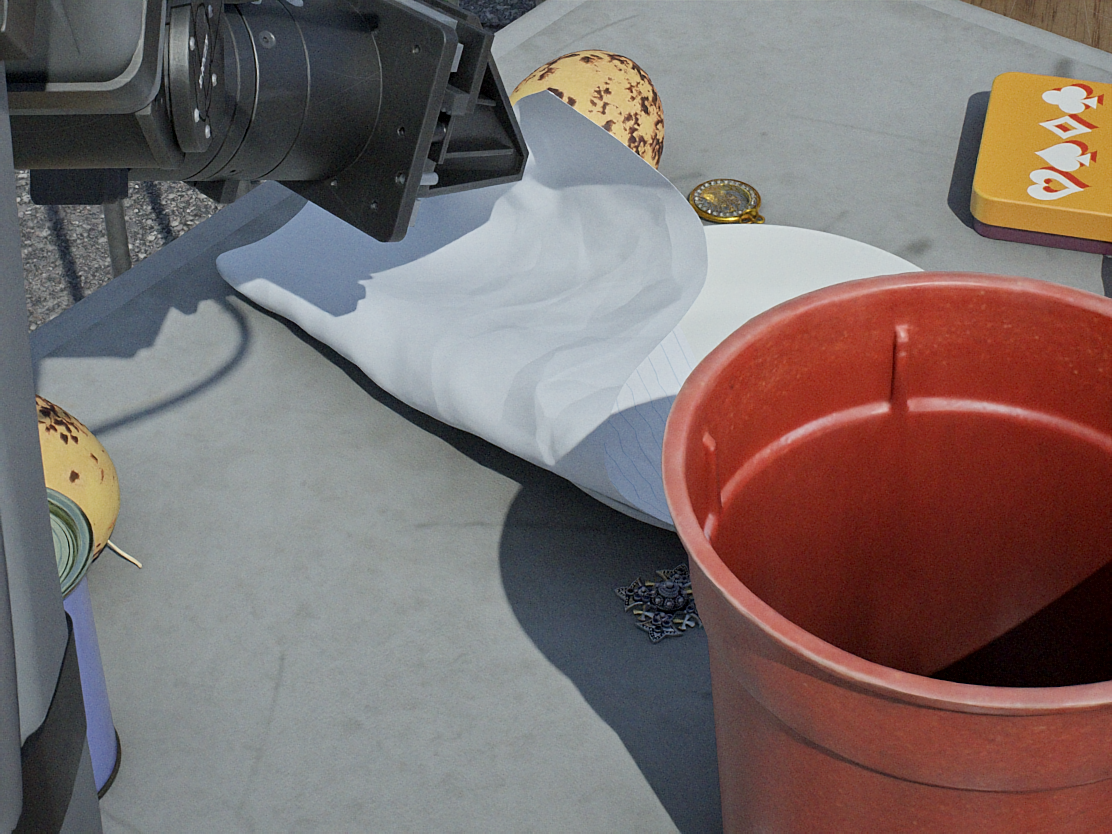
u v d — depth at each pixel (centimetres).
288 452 81.7
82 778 44.5
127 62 53.8
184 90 58.1
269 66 69.2
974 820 53.7
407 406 83.6
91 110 56.0
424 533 77.9
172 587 76.0
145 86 55.0
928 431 64.8
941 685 50.3
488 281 85.8
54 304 211.0
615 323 78.5
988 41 104.1
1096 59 102.5
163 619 74.7
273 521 78.6
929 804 53.7
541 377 75.8
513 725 70.4
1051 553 65.4
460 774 68.8
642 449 79.1
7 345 39.1
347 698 71.6
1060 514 64.7
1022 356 63.5
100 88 53.6
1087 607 65.2
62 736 42.4
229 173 70.5
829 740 53.5
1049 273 89.2
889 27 105.4
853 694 51.9
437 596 75.3
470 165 81.1
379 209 72.6
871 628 68.1
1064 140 93.2
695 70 102.8
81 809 44.2
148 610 75.1
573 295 82.3
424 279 87.1
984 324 63.4
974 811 53.5
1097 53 103.0
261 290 87.2
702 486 60.1
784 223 92.6
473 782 68.5
